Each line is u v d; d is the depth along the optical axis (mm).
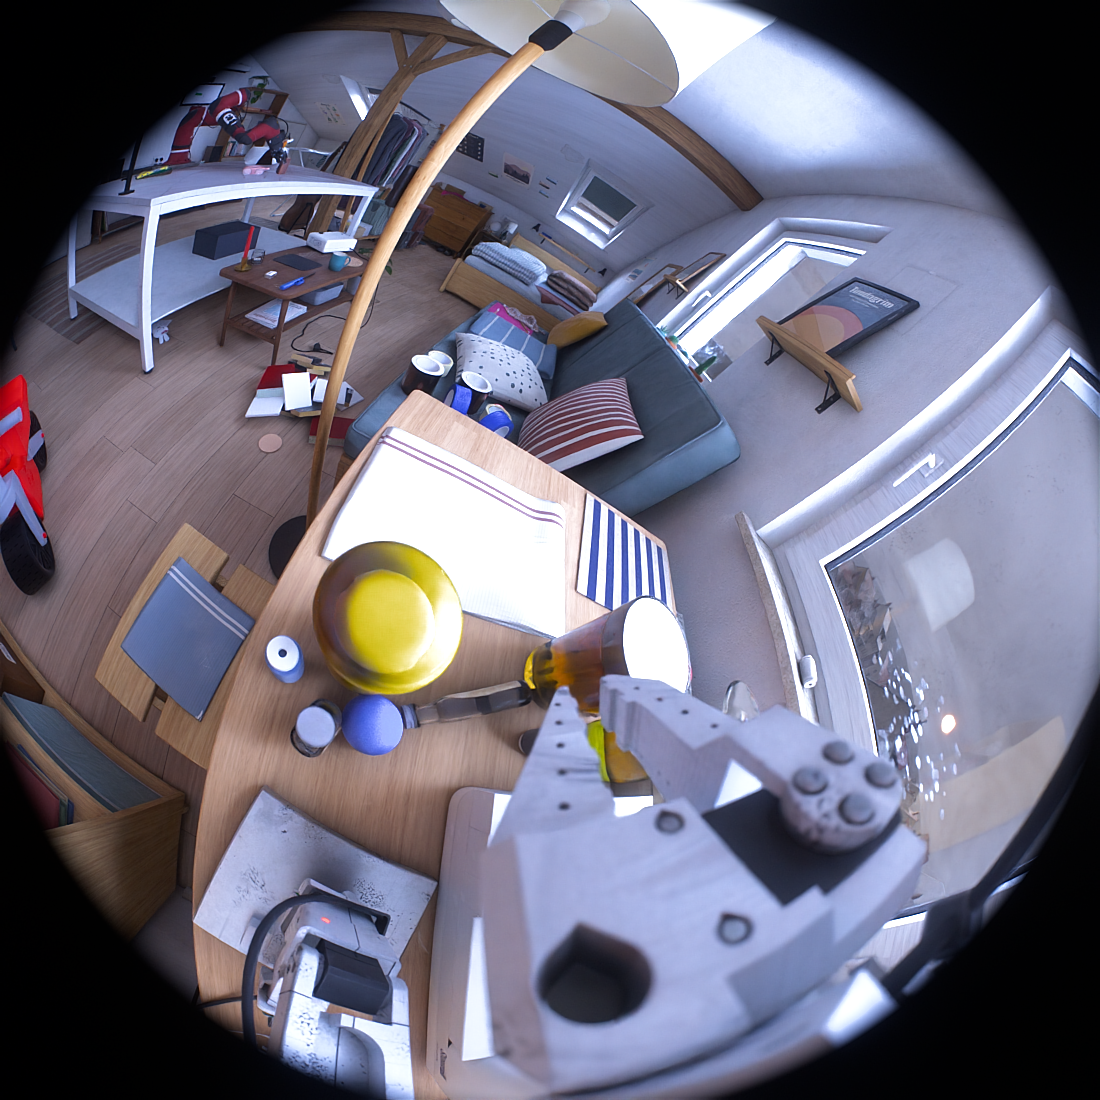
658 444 783
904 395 389
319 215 1323
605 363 1350
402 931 125
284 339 1182
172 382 691
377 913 98
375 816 191
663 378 927
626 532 622
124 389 496
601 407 878
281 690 199
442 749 258
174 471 649
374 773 212
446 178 2587
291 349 1189
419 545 346
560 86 759
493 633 355
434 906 163
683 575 819
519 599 381
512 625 374
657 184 1601
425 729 260
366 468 346
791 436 664
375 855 163
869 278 464
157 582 296
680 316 1602
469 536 394
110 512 425
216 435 806
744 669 563
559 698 92
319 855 135
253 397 966
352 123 1270
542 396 1235
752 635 582
